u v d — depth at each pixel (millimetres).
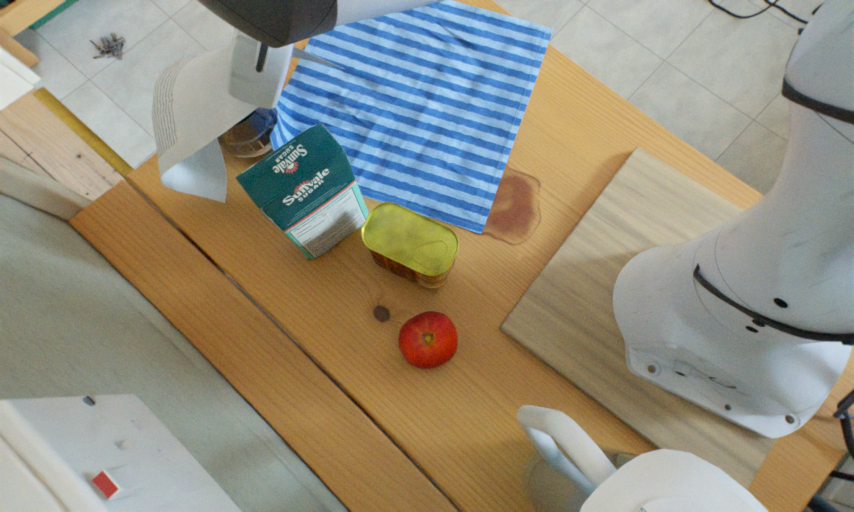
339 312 564
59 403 235
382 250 498
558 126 619
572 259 563
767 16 1523
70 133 1461
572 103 627
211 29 1543
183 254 584
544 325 544
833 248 291
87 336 394
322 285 572
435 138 616
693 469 278
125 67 1512
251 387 545
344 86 636
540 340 540
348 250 583
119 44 1517
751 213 351
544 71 639
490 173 603
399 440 529
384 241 501
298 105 629
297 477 482
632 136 614
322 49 649
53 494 204
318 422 535
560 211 591
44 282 420
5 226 462
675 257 457
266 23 188
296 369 549
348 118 625
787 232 297
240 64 331
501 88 632
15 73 1441
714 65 1488
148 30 1543
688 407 522
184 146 487
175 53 1524
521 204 594
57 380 317
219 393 504
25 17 1431
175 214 596
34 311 368
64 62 1516
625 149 610
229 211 597
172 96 500
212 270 579
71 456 212
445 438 529
